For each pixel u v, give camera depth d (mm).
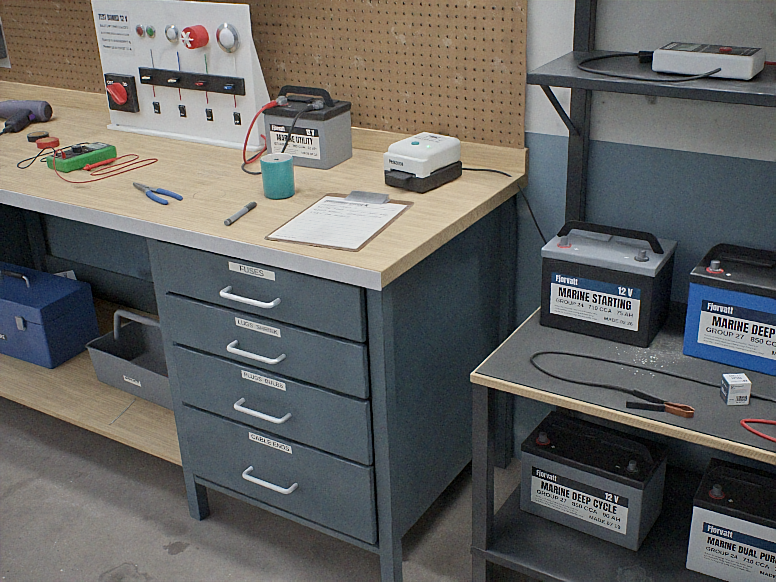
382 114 2554
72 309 3214
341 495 2194
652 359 2058
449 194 2256
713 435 1788
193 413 2377
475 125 2415
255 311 2111
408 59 2446
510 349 2122
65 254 3594
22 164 2614
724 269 1996
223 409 2306
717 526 2055
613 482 2159
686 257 2265
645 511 2183
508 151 2383
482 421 2074
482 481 2142
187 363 2313
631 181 2266
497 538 2259
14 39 3248
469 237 2283
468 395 2467
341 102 2490
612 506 2185
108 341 2975
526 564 2173
